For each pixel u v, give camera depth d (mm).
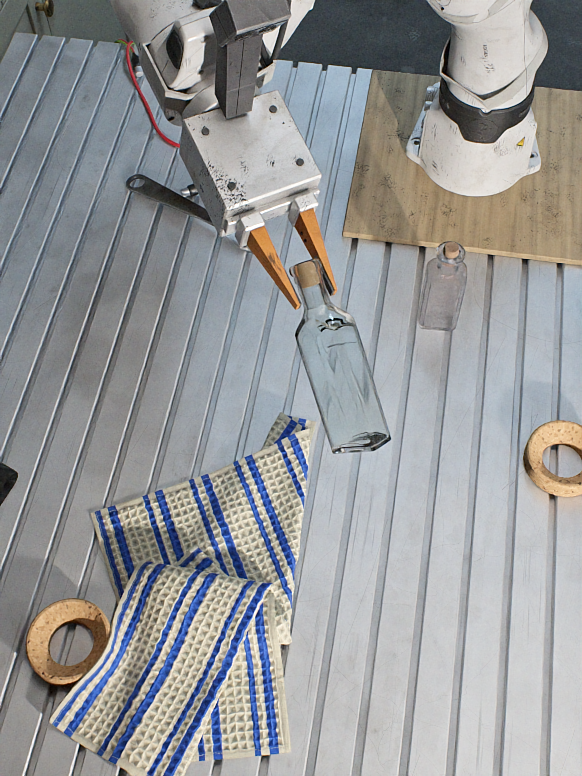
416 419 1150
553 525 1090
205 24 694
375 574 1051
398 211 1306
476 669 996
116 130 1407
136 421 1154
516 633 1015
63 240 1301
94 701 981
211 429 1147
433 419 1150
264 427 1147
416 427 1144
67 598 1019
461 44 1145
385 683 990
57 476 1118
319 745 959
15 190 1349
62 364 1198
